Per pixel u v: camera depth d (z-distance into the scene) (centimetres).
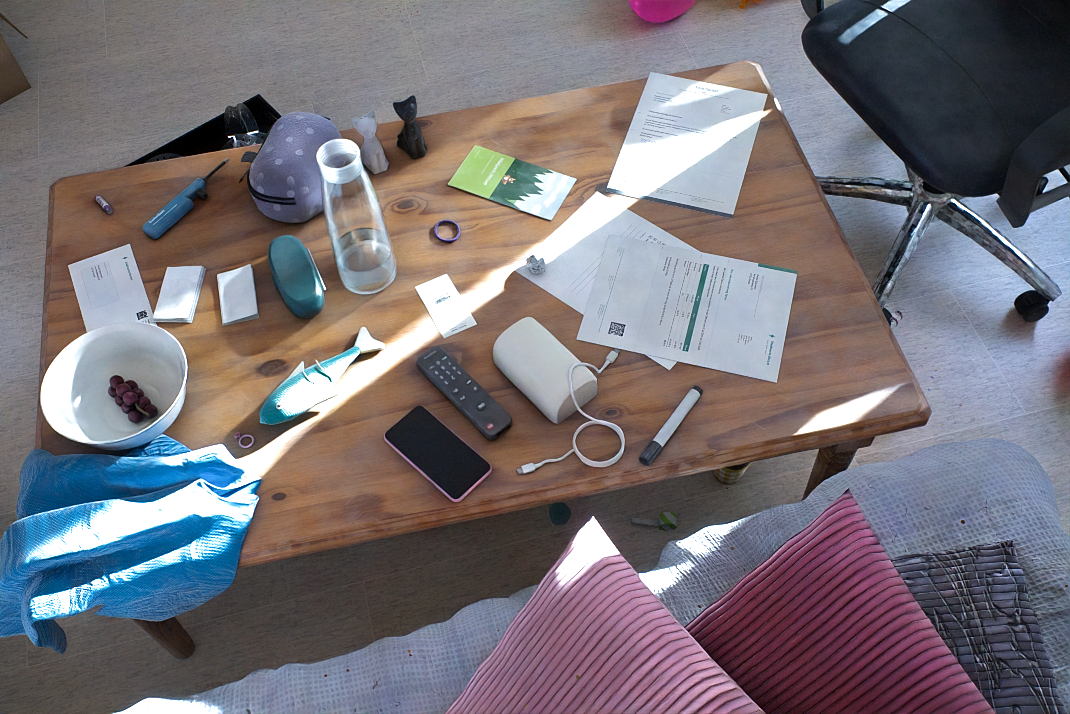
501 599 139.4
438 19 266.1
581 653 100.2
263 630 179.1
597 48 258.2
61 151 244.2
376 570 184.5
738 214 168.2
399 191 173.3
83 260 167.1
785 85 248.8
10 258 226.8
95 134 247.0
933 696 95.5
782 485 191.1
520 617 107.8
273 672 133.5
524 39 260.9
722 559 137.5
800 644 103.1
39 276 223.7
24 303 219.8
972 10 185.5
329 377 150.7
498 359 150.8
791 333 155.1
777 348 153.6
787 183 171.5
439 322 158.2
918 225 208.1
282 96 252.2
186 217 171.6
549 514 189.4
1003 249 205.9
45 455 145.6
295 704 128.3
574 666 99.9
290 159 163.6
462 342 156.1
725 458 145.0
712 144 176.8
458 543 186.8
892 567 105.3
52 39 266.3
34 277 223.6
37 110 252.1
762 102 182.0
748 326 155.9
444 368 151.4
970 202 226.9
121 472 140.2
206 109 250.5
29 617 133.8
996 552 119.1
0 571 136.8
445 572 183.9
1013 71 176.7
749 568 136.5
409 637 134.7
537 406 148.5
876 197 215.5
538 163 175.8
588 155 176.4
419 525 141.2
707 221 167.6
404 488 143.0
